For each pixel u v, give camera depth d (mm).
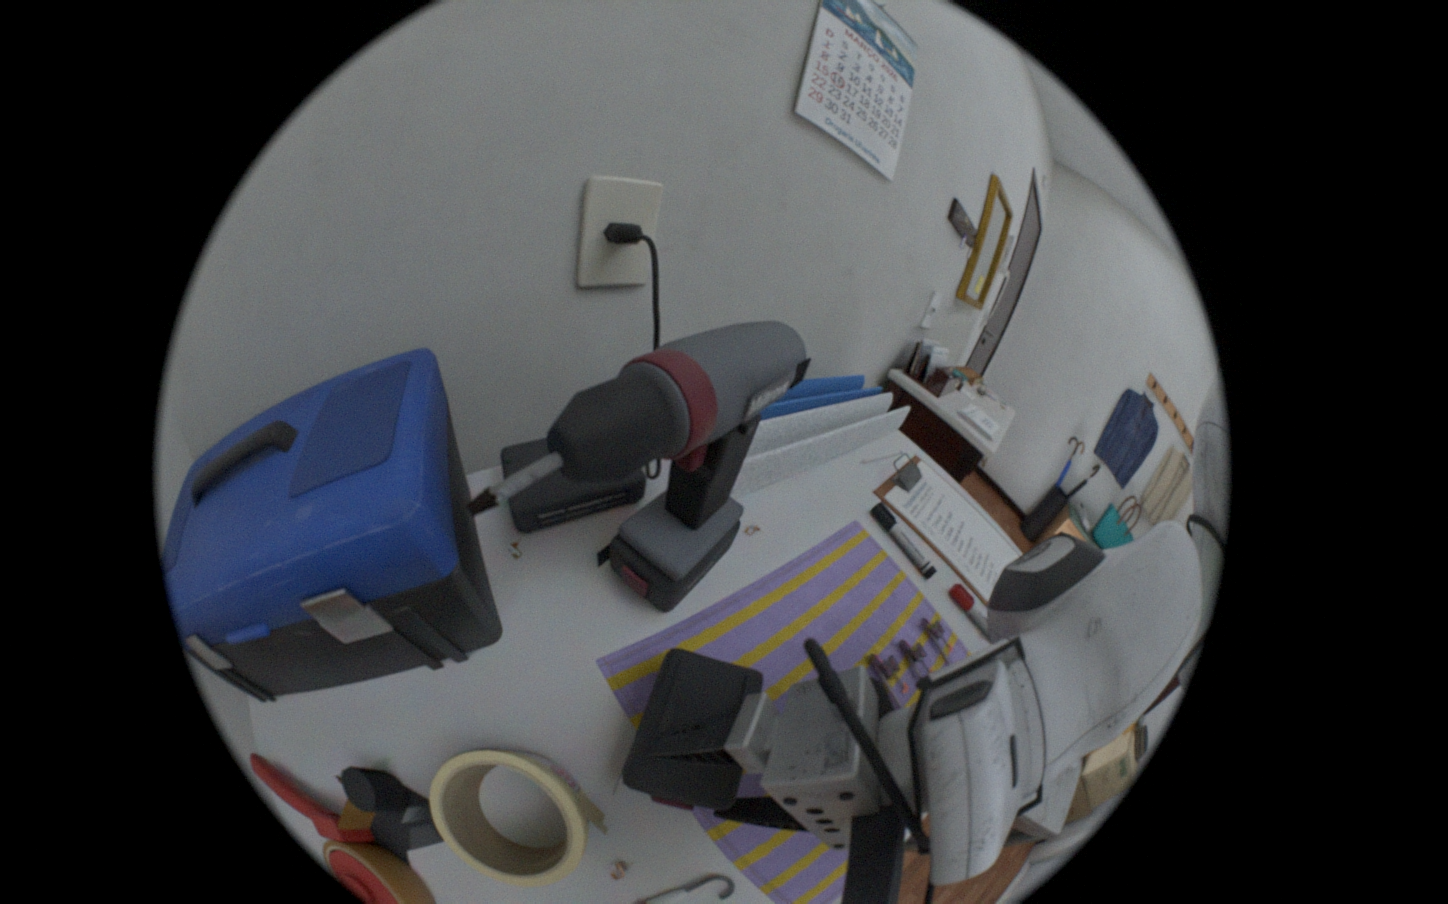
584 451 117
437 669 188
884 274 546
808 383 565
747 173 292
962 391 909
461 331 266
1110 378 921
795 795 86
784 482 446
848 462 515
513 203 209
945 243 573
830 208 378
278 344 120
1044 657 63
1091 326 951
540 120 157
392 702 153
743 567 336
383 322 204
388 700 153
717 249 358
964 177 416
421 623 148
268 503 75
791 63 170
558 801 110
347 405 140
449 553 144
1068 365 1252
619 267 309
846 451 524
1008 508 1943
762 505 407
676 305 389
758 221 351
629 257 306
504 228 222
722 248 360
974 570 379
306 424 120
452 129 118
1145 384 598
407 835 67
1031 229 870
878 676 259
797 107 224
